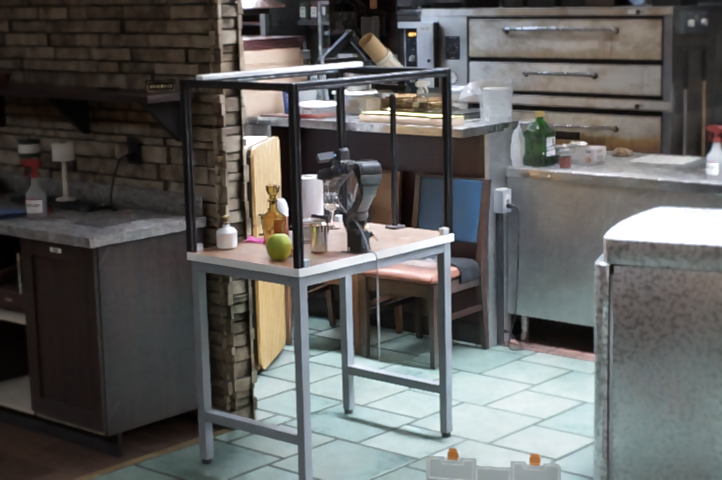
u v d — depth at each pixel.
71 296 5.700
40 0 6.546
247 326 6.124
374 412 6.275
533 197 7.213
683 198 6.654
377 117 7.367
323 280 5.233
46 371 5.890
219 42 5.802
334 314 7.855
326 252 5.428
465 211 7.216
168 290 5.861
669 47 8.941
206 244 6.013
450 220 5.760
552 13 9.470
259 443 5.887
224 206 5.928
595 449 5.055
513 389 6.576
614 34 9.180
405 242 5.596
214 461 5.676
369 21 8.374
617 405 4.970
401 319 7.651
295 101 5.015
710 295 4.756
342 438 5.929
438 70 5.595
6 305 6.180
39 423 6.089
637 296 4.870
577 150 7.286
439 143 7.379
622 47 9.156
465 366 6.987
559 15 9.437
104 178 6.406
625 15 9.112
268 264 5.221
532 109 9.753
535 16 9.567
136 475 5.535
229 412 6.080
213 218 5.979
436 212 7.323
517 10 9.650
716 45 9.357
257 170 6.752
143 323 5.778
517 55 9.700
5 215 6.060
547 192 7.152
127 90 6.039
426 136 7.428
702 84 9.186
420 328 7.528
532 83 9.653
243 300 6.061
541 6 9.618
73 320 5.715
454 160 7.331
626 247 4.873
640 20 9.042
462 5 10.125
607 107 9.300
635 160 7.402
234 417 5.506
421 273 6.925
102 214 6.083
